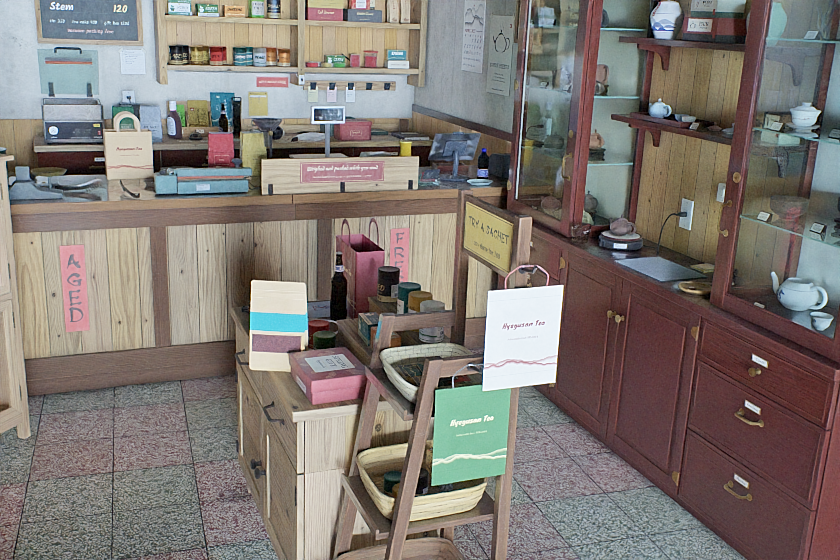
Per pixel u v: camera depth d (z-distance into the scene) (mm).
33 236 3927
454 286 2382
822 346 2674
